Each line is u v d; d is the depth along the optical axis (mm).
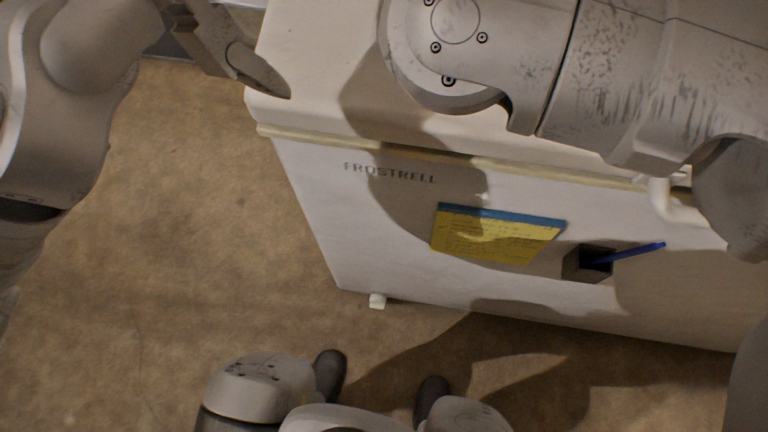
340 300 1267
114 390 1211
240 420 525
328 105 440
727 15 181
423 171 528
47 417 1195
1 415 1197
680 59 176
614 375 1215
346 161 535
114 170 1363
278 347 1237
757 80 173
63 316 1259
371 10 465
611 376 1215
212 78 1437
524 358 1227
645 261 680
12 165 238
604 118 192
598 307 979
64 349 1237
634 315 993
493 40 188
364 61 450
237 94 1423
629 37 183
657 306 898
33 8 235
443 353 1231
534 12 186
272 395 540
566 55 187
